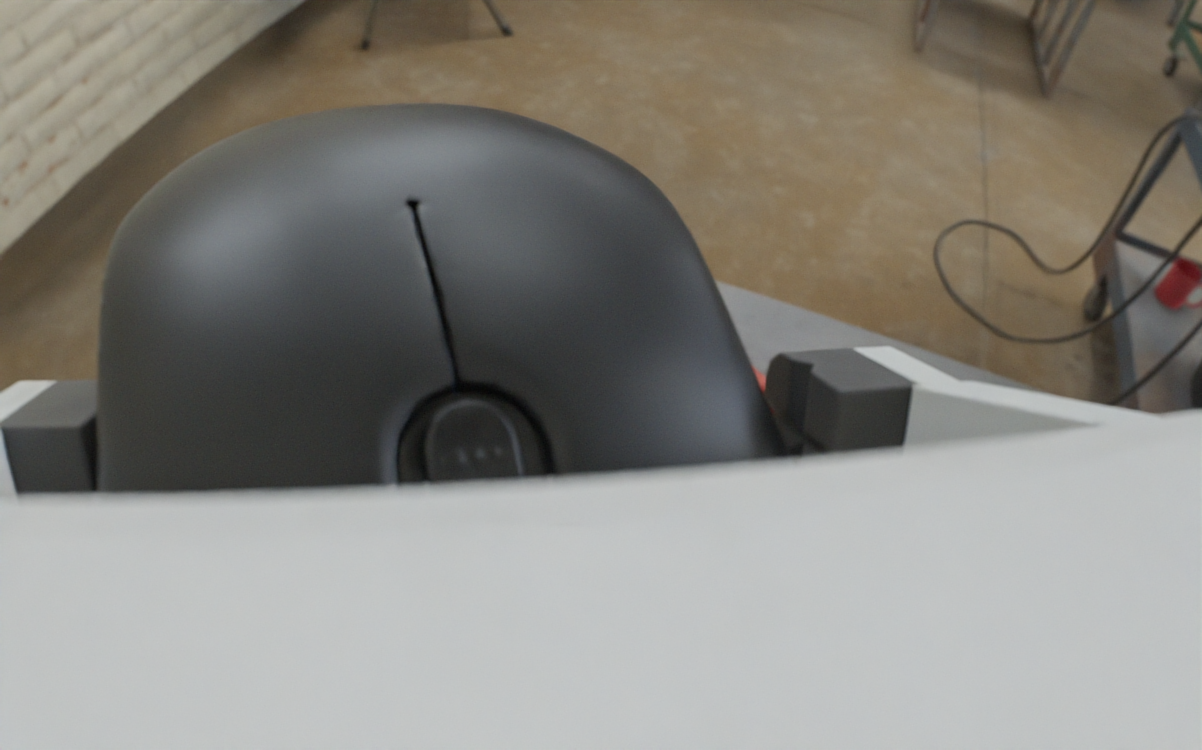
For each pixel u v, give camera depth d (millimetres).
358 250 63
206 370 55
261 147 71
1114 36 2917
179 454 53
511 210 70
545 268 67
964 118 2261
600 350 65
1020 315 1716
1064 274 1825
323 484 54
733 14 2566
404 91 2135
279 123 78
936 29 2668
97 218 1751
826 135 2117
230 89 2131
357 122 76
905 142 2134
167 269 59
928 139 2158
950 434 68
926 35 2469
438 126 77
